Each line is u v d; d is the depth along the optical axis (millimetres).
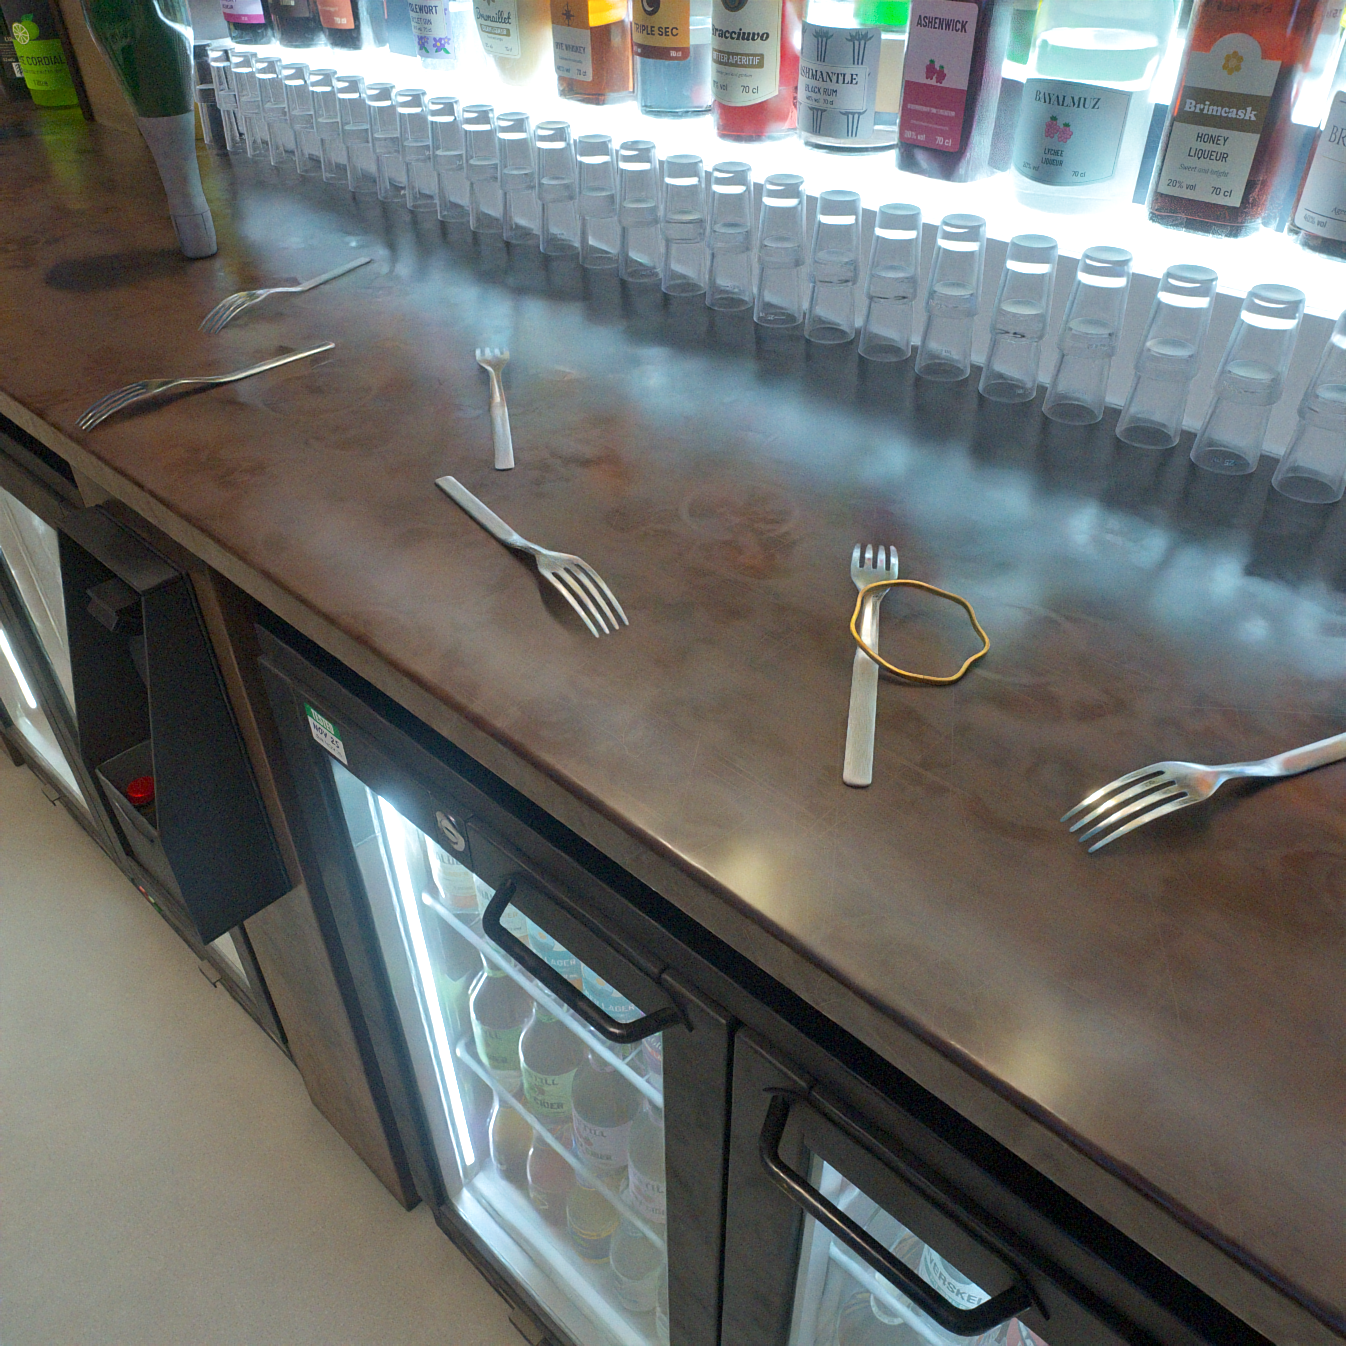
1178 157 692
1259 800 479
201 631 842
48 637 1311
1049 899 437
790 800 481
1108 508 673
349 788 812
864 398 796
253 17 1311
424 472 715
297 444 747
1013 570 620
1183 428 755
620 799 482
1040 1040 388
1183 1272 352
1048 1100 370
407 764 709
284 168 1297
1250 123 658
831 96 830
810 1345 740
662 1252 804
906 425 762
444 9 1094
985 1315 467
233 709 895
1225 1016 395
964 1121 487
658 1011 584
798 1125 546
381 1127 1244
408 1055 1046
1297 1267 328
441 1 1089
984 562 627
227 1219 1360
